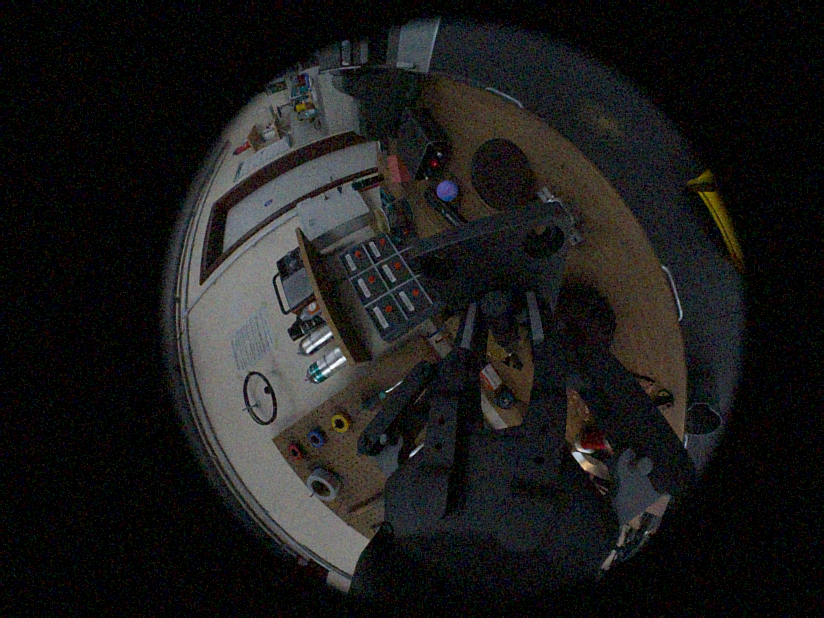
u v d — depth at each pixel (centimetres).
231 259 36.0
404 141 18.3
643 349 11.6
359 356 40.2
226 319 33.4
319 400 42.6
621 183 39.2
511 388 50.9
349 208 53.4
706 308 23.9
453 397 5.6
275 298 44.4
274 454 29.6
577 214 12.2
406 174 29.5
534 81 29.2
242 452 22.6
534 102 39.2
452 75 46.0
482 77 40.1
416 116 13.9
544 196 12.6
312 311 37.3
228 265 35.7
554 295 8.8
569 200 11.9
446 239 6.4
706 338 25.4
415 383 7.5
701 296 25.5
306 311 36.6
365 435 6.2
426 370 7.8
